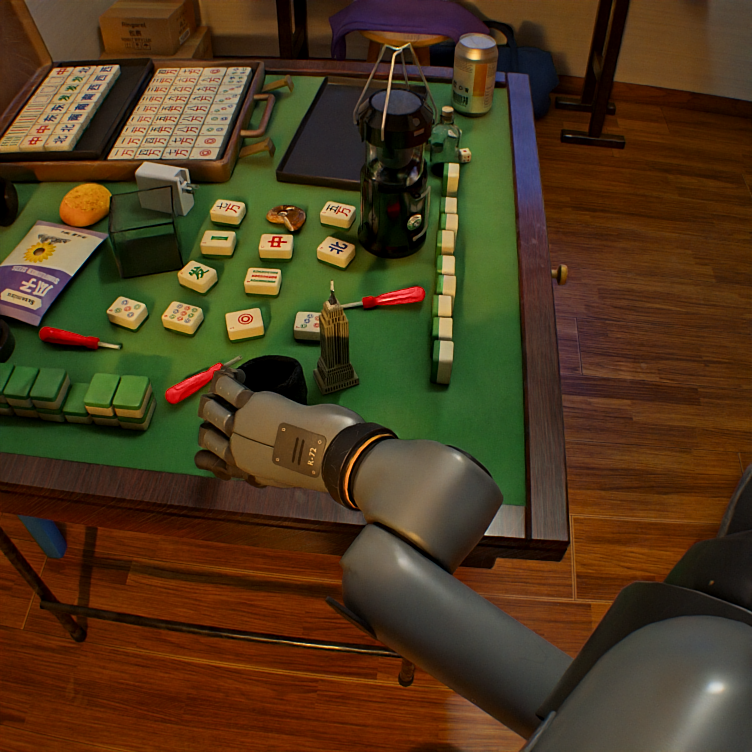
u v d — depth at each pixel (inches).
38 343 33.75
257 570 58.68
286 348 33.50
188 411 31.27
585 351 73.39
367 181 34.62
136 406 29.40
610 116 102.16
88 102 43.72
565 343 74.06
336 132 44.40
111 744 49.46
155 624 47.33
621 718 5.34
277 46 105.18
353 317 34.71
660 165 94.53
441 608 17.84
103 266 37.09
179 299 35.51
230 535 31.59
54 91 44.76
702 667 5.39
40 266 35.56
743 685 5.19
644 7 93.65
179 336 33.98
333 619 56.09
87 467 28.89
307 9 100.26
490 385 32.15
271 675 53.20
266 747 49.75
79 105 43.41
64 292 35.91
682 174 93.39
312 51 105.34
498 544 27.28
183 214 39.35
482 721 50.92
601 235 84.86
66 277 35.64
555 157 94.92
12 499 29.18
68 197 38.83
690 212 88.16
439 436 30.47
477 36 43.54
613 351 73.40
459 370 32.69
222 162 40.40
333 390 31.82
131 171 41.00
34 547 59.52
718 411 68.56
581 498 62.76
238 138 42.54
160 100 45.28
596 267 81.30
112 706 51.29
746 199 90.41
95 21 94.04
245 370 29.24
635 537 60.25
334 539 28.25
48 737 49.50
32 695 51.47
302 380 29.38
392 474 19.88
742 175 93.91
